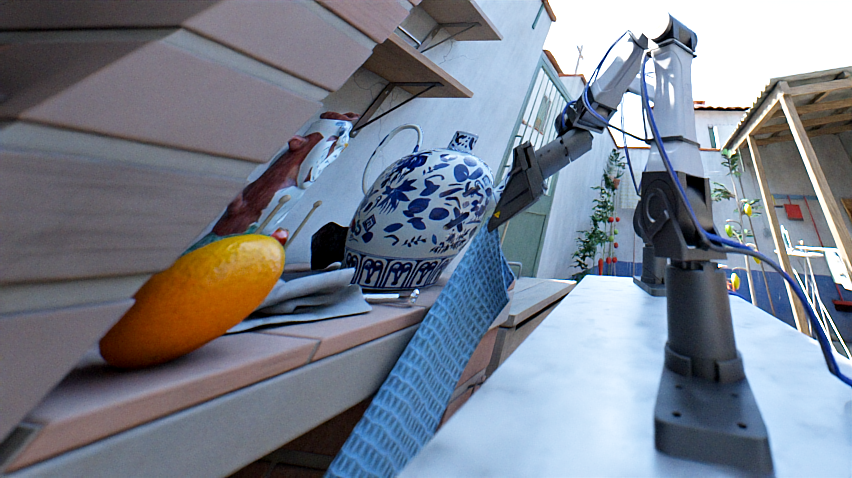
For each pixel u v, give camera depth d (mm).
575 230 2515
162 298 181
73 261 140
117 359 171
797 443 151
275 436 205
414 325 325
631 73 504
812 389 207
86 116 145
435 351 308
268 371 203
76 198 141
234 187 194
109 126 151
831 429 164
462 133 601
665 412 152
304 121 234
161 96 167
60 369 137
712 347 199
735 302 478
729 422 146
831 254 2578
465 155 550
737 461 133
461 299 350
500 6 1394
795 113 2518
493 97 1313
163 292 183
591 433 149
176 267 193
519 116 1555
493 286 372
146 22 179
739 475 128
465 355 341
